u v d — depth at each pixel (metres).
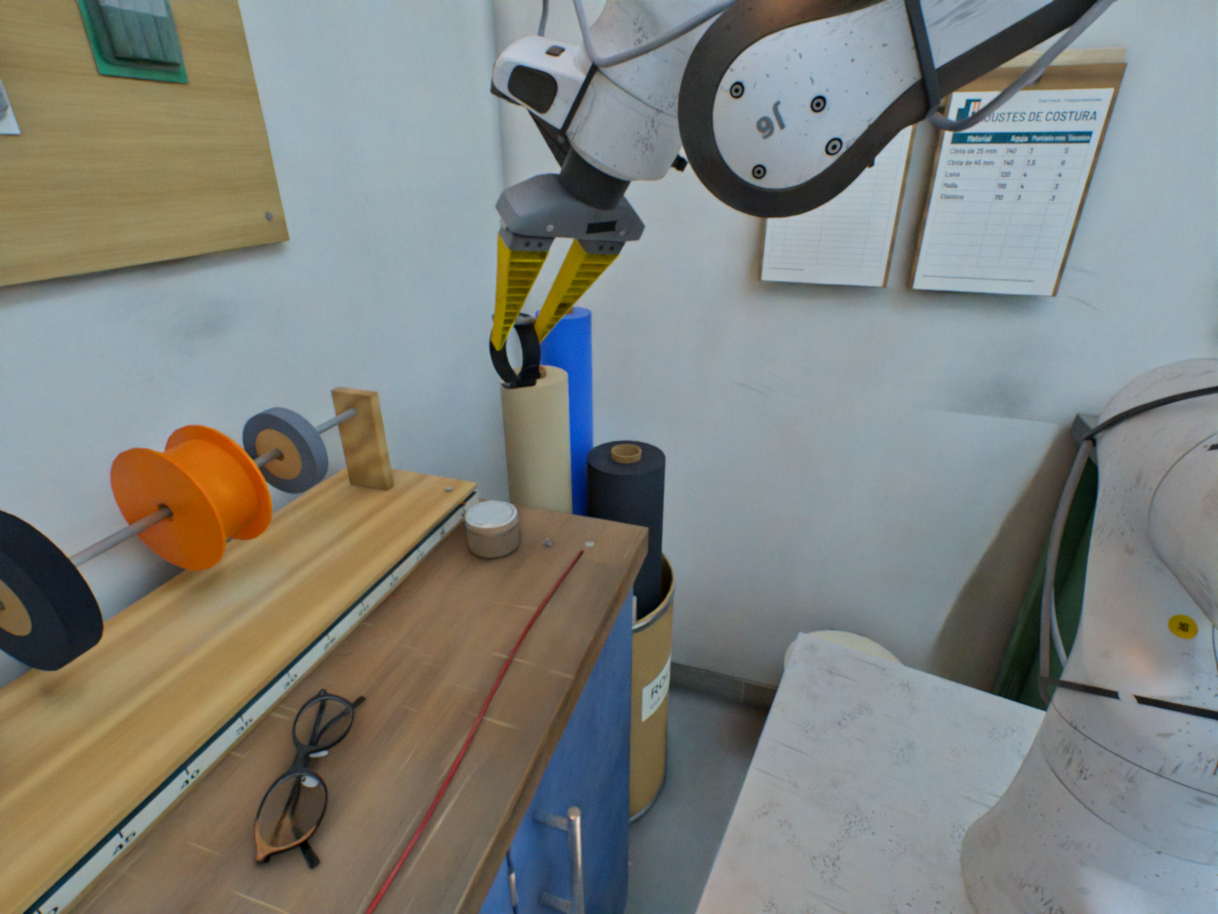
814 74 0.268
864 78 0.267
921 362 1.153
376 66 0.873
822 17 0.262
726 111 0.286
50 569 0.424
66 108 0.515
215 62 0.631
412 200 0.988
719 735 1.544
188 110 0.612
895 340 1.151
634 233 0.504
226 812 0.452
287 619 0.586
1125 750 0.342
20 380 0.525
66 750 0.458
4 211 0.485
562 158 0.462
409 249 0.997
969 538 1.263
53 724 0.479
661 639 1.179
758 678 1.589
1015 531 1.228
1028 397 1.121
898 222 1.044
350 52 0.824
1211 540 0.272
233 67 0.650
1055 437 1.134
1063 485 1.164
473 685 0.559
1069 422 1.117
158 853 0.425
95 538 0.599
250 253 0.720
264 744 0.504
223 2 0.631
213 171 0.645
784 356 1.228
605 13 0.370
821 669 0.652
